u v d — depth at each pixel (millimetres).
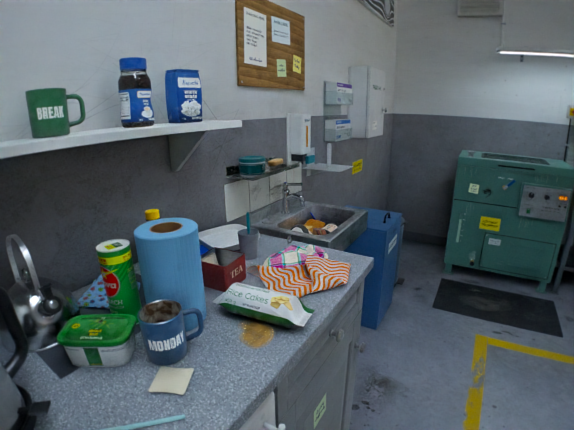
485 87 2724
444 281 2634
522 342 1866
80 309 736
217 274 814
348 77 2128
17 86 626
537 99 2528
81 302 741
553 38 2319
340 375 984
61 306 588
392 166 3374
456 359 1783
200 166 1154
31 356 573
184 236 618
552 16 2270
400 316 2211
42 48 653
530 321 2053
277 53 1405
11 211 662
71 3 681
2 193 640
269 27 1326
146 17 864
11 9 575
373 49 2484
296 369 696
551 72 2407
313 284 811
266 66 1354
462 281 2628
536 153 2650
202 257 866
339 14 1892
